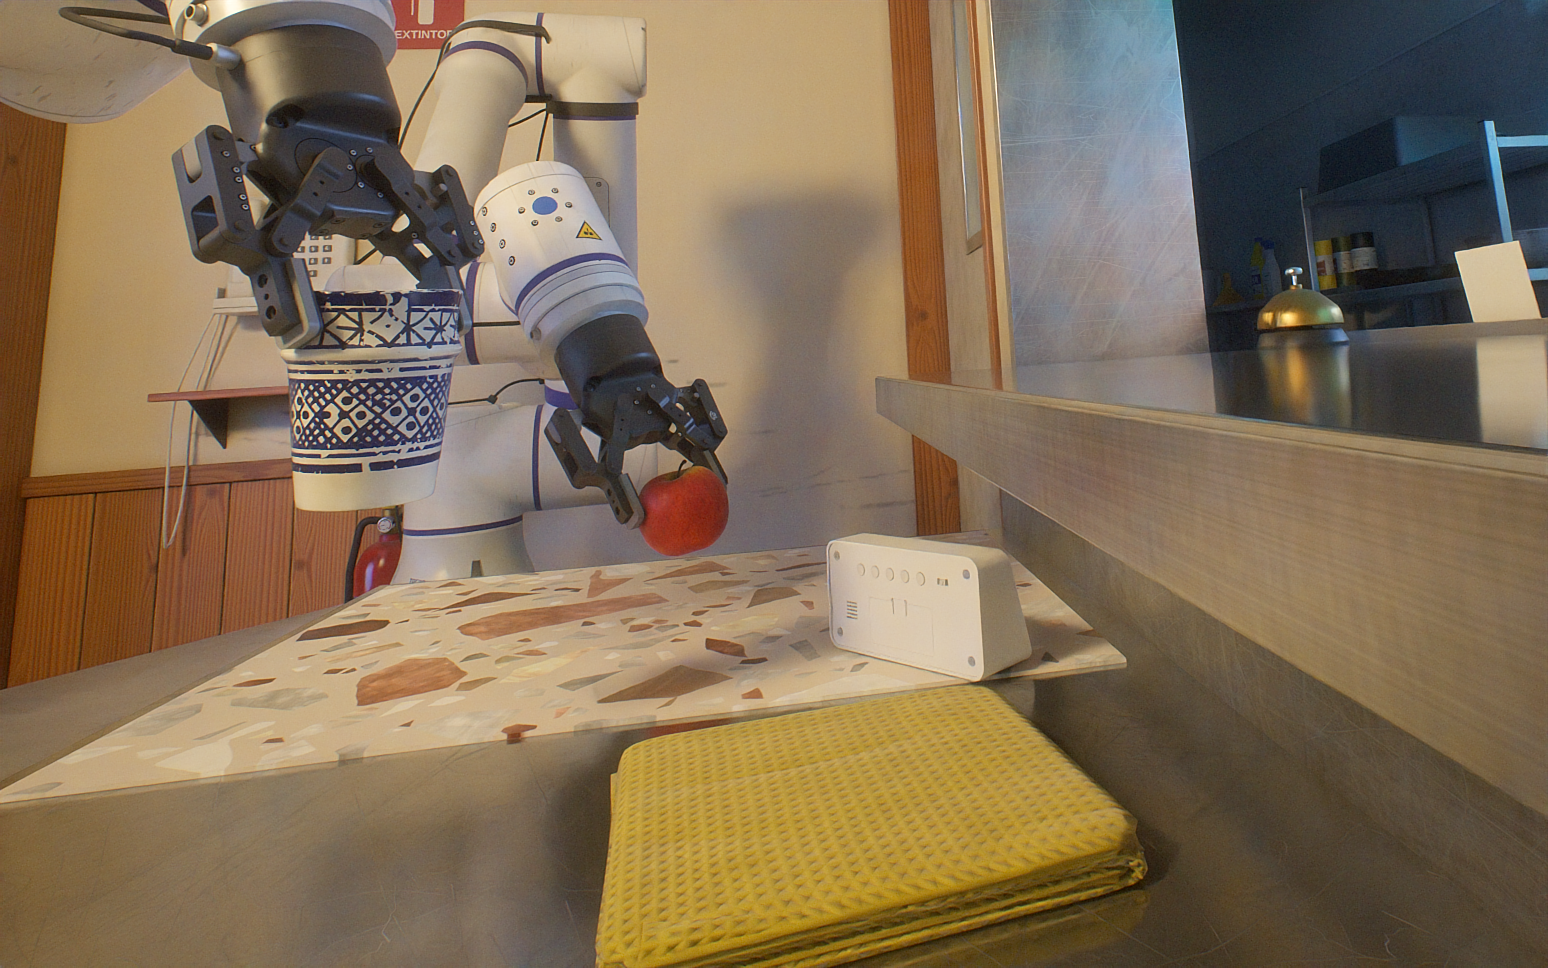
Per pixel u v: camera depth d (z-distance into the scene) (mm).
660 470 1901
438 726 493
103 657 1683
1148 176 1033
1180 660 519
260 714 530
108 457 1747
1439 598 107
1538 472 93
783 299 2004
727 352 1965
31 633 1672
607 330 772
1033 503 300
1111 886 307
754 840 322
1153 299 1008
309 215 446
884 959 281
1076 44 1048
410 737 479
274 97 462
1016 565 786
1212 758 402
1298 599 138
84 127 1843
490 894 331
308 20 490
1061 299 992
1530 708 94
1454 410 145
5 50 500
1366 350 589
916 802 343
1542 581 92
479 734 477
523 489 1368
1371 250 3566
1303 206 3365
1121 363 742
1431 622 108
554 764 440
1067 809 331
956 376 670
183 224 1840
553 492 1384
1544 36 2902
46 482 1709
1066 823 321
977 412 392
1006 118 1018
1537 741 93
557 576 856
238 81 468
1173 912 295
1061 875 304
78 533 1711
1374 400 176
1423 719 110
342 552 1774
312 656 641
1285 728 405
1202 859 324
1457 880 298
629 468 1410
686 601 733
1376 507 118
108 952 311
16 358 1700
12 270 1699
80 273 1795
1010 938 287
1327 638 131
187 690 591
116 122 1854
